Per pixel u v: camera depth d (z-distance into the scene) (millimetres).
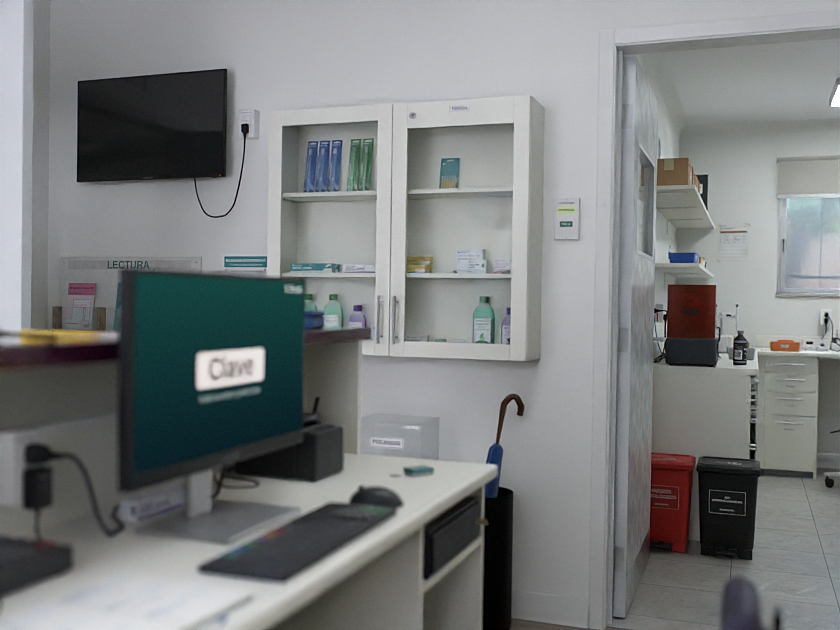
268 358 1668
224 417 1532
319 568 1313
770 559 4132
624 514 3304
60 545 1267
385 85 3475
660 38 3110
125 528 1522
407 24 3442
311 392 2328
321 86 3569
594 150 3203
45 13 3997
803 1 2965
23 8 2583
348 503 1736
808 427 6071
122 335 1304
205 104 3653
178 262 3791
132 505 1571
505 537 3142
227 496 1780
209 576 1267
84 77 3963
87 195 3964
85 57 3960
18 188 2595
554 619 3262
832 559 4148
